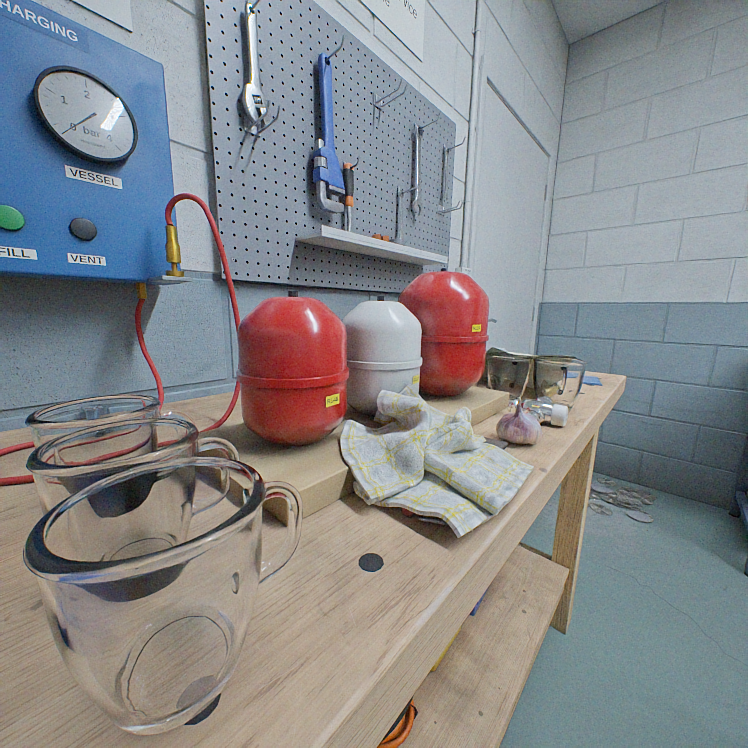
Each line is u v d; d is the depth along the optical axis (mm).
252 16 633
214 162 635
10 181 401
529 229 1981
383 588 222
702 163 1743
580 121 2067
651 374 1989
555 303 2288
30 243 420
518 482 347
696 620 1174
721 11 1638
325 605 208
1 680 164
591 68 1999
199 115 627
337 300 941
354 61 845
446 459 355
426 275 563
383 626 195
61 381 533
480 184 1467
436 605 211
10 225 403
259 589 219
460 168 1325
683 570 1402
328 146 779
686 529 1670
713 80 1683
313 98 773
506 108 1554
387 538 270
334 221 866
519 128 1689
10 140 397
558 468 433
